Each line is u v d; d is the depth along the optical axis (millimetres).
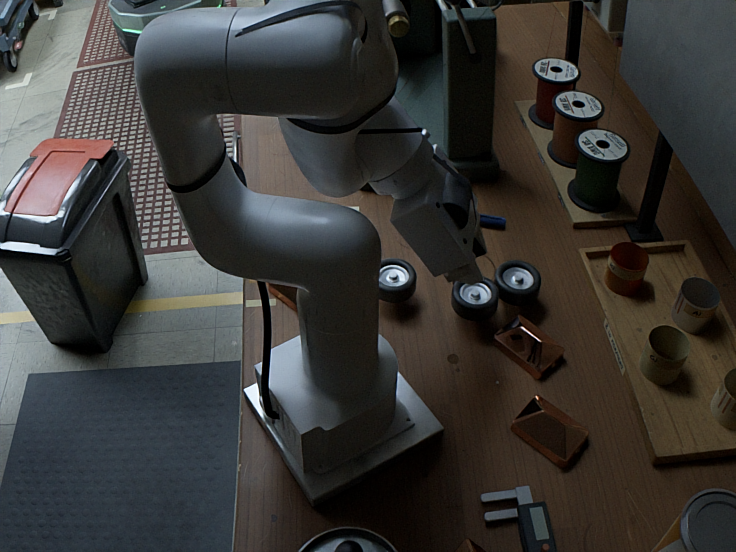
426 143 652
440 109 1034
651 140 880
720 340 650
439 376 790
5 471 2015
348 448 735
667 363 631
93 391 2089
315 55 438
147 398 2008
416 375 803
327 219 596
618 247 747
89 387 2105
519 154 961
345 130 577
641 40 316
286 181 1097
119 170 1974
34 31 3858
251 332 934
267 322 723
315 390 731
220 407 1906
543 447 672
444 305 848
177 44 494
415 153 645
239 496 792
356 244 584
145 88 530
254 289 979
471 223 687
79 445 1986
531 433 684
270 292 965
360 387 707
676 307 682
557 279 804
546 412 677
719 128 254
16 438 2076
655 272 742
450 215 665
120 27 3147
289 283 639
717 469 576
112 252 2097
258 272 646
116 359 2140
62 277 1924
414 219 665
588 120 824
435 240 668
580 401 695
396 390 732
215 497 1743
